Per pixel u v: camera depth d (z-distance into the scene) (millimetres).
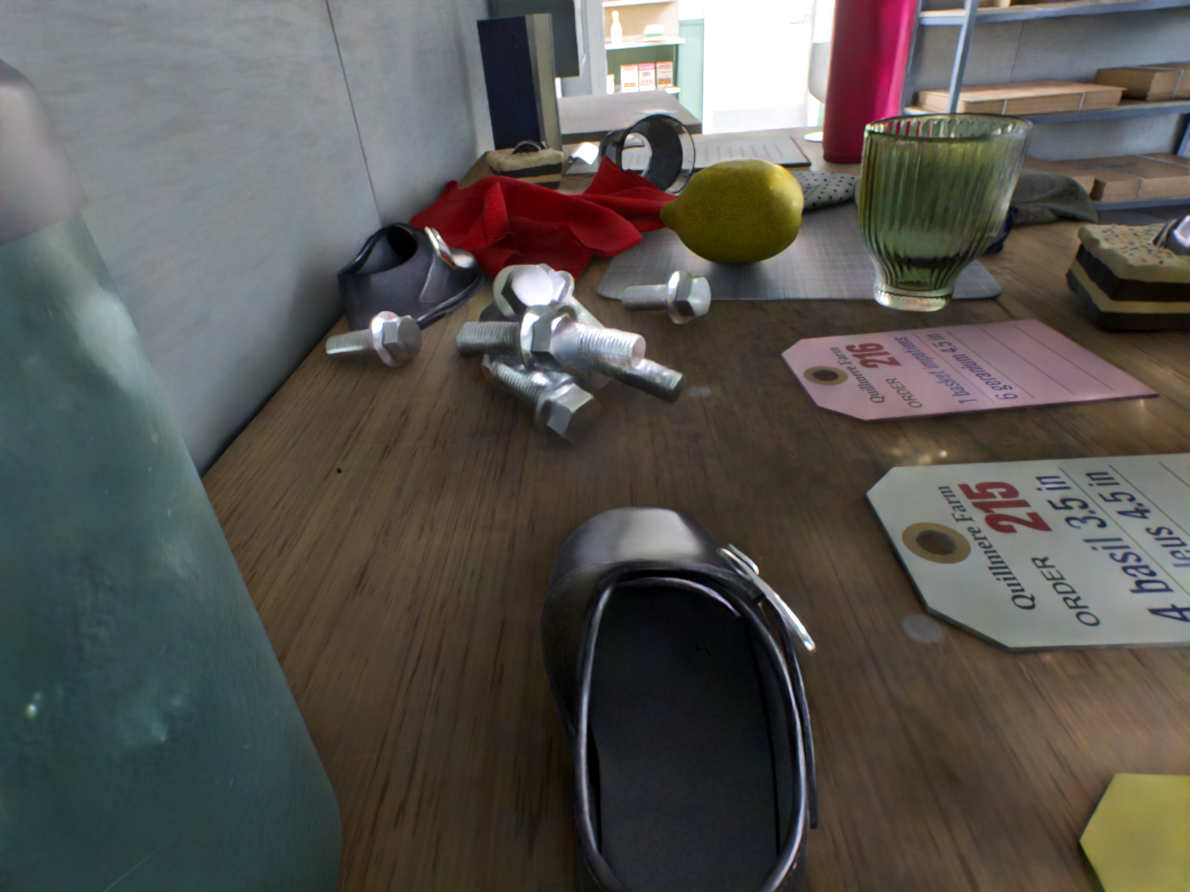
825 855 145
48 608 75
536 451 293
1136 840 141
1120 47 3371
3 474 69
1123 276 331
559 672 165
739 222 438
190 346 301
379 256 443
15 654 73
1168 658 181
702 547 192
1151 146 3625
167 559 91
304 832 129
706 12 5918
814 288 432
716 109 6454
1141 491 238
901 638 193
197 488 106
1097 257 360
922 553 219
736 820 141
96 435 79
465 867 148
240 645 110
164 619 91
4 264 68
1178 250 325
